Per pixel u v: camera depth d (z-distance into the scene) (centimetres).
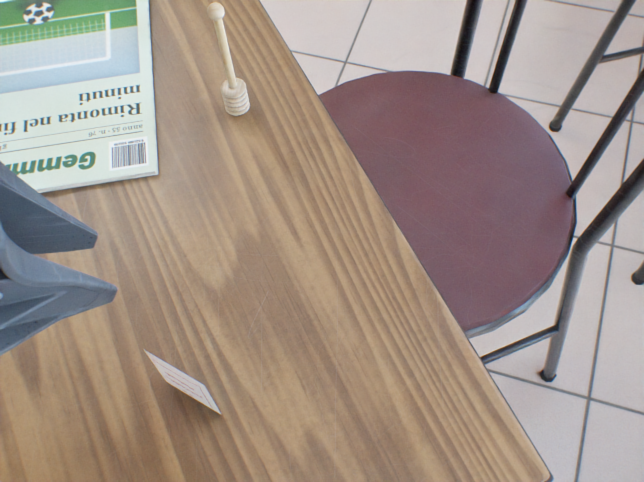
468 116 95.4
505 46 91.0
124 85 63.1
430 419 48.1
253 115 61.5
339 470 46.8
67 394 50.2
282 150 59.5
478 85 98.4
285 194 57.4
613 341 127.5
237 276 54.0
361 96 98.0
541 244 85.7
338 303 52.6
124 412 49.4
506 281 83.5
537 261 84.8
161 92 63.2
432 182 90.5
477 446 47.1
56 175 58.7
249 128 60.8
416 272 53.5
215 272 54.3
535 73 158.2
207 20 67.2
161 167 59.3
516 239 86.1
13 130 61.3
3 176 32.1
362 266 53.9
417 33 165.6
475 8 92.3
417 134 94.3
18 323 34.3
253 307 52.7
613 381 124.0
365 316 52.0
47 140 60.5
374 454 47.2
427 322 51.5
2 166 32.5
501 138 93.4
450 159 92.1
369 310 52.2
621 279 133.2
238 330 51.9
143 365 51.0
